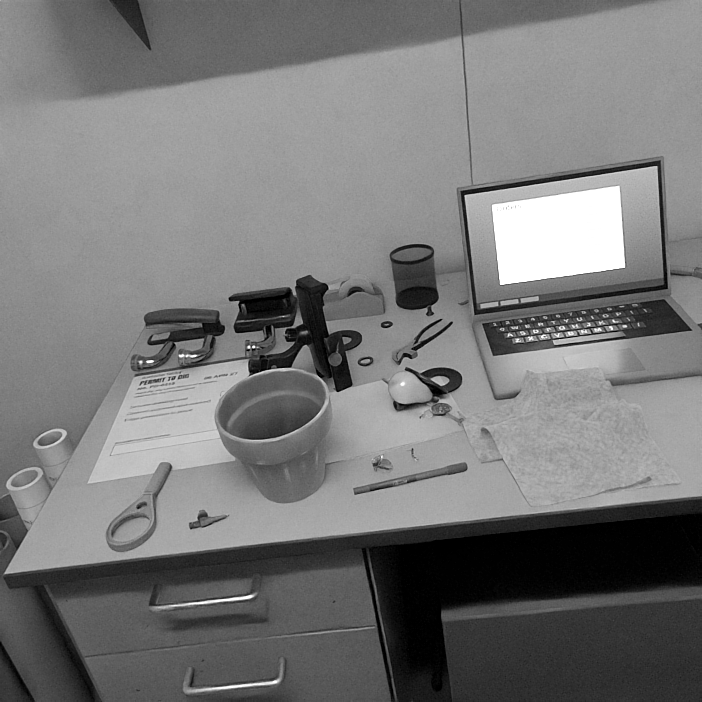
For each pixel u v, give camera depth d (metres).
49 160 1.325
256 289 1.450
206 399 1.135
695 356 1.001
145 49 1.230
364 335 1.241
